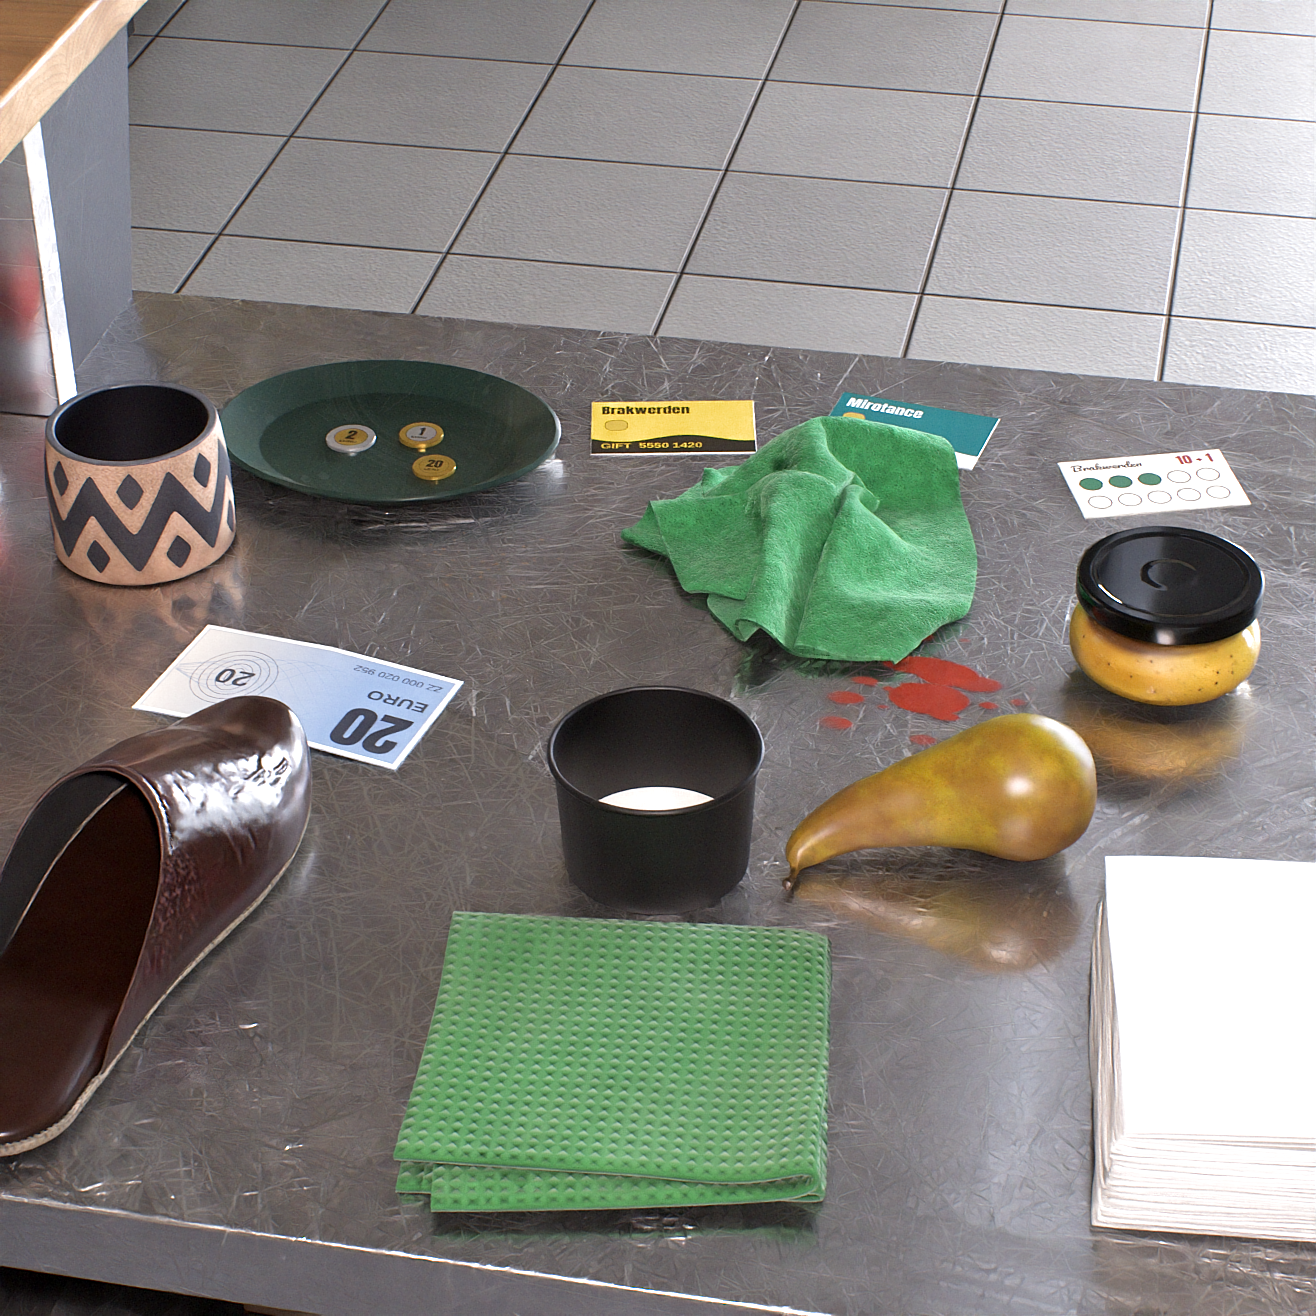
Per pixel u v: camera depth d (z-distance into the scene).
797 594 1.411
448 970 1.192
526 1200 1.092
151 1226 1.101
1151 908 1.166
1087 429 1.564
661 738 1.287
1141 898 1.171
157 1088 1.156
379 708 1.360
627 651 1.399
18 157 1.500
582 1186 1.097
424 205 3.881
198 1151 1.127
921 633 1.394
